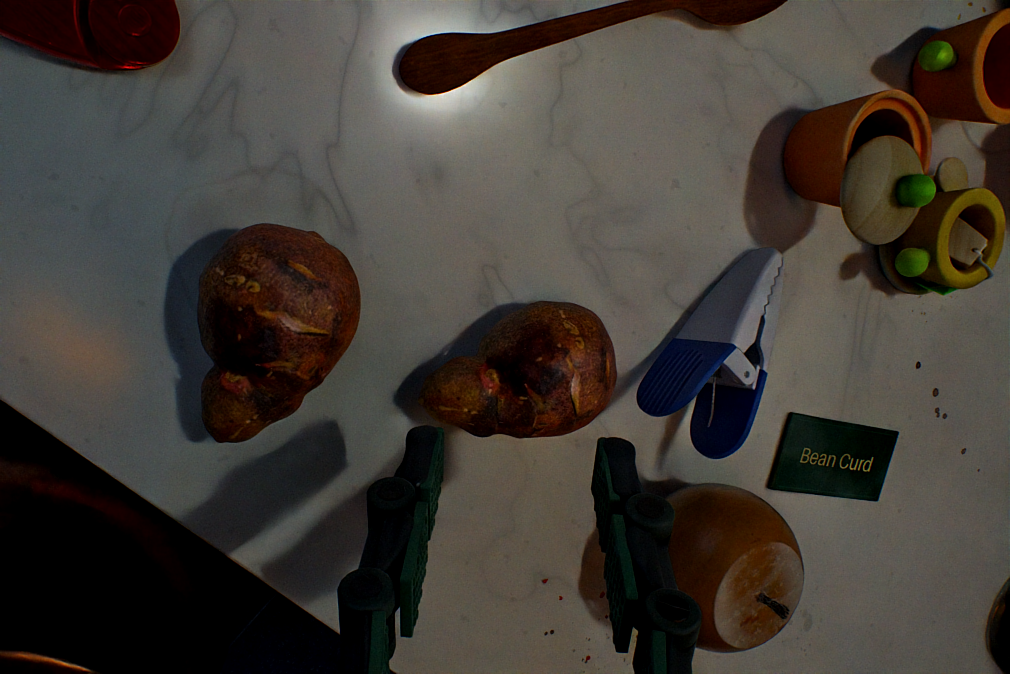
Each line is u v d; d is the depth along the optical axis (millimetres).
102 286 287
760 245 407
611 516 258
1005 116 400
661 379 374
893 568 501
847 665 502
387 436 344
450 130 328
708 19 357
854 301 441
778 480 440
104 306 289
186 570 951
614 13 325
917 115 372
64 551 808
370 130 315
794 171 391
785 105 395
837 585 483
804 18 390
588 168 358
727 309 378
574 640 408
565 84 345
